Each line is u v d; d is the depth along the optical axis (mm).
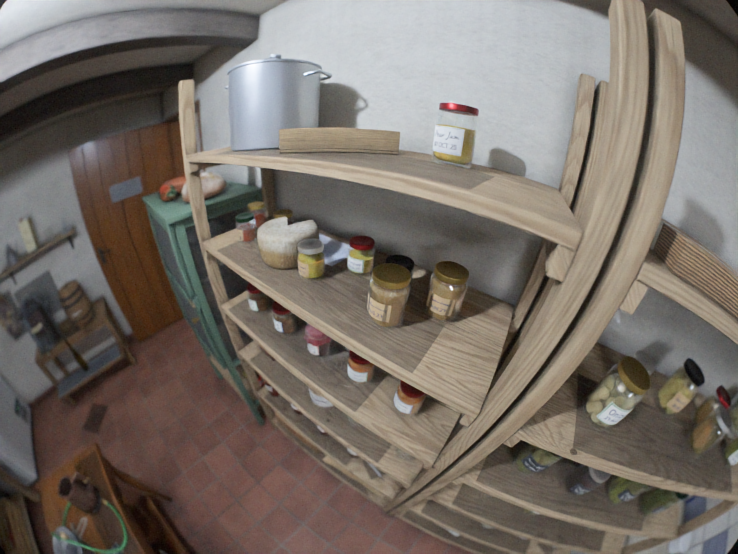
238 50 733
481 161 492
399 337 472
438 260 670
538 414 322
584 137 301
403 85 504
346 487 1250
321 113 674
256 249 730
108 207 1355
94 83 534
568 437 276
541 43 284
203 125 1126
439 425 580
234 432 1465
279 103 448
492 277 594
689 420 194
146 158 1490
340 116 643
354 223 790
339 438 785
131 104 1222
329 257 708
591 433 270
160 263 1962
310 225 657
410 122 544
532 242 497
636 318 377
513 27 296
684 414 214
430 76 458
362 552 888
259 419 1505
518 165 447
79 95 494
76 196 1125
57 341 1013
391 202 679
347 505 1147
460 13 335
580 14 190
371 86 549
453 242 622
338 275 637
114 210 1412
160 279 2011
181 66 911
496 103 411
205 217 740
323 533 977
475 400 356
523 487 407
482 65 383
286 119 475
